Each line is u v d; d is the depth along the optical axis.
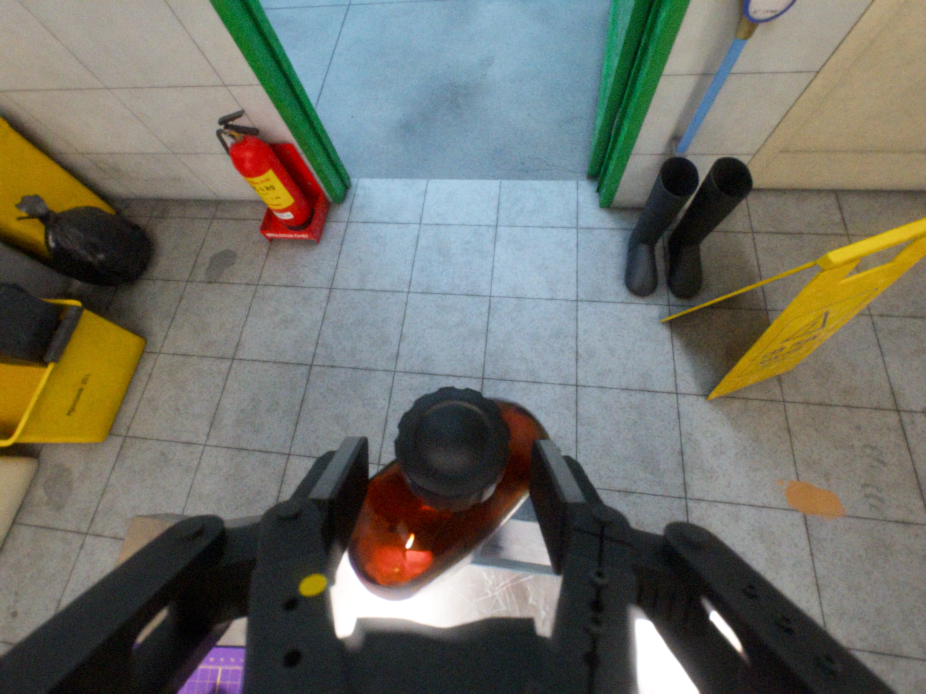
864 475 1.039
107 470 1.256
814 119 1.130
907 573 0.955
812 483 1.044
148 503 1.204
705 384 1.165
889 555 0.972
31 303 1.088
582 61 1.711
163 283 1.504
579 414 1.170
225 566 0.078
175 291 1.484
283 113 1.178
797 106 0.991
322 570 0.066
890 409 1.090
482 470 0.097
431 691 0.053
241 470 1.212
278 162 1.261
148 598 0.065
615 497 1.080
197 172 1.480
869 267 1.243
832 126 1.145
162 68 1.082
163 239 1.584
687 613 0.081
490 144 1.590
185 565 0.072
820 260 0.668
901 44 0.930
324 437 1.223
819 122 1.137
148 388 1.347
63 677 0.053
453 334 1.305
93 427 1.245
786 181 1.337
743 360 0.937
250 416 1.273
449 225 1.467
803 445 1.079
